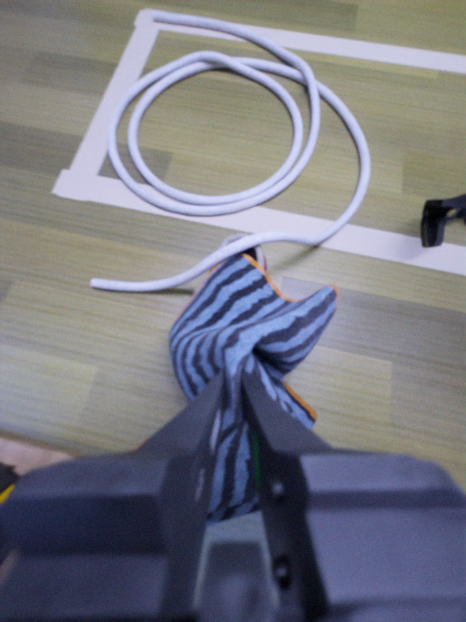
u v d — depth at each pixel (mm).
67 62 314
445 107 295
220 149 279
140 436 204
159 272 241
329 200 262
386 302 233
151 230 253
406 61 315
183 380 151
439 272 241
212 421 86
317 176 270
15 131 286
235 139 283
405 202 261
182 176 270
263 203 261
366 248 247
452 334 225
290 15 337
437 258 244
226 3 344
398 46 322
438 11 340
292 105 285
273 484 58
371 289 236
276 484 58
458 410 209
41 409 209
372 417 207
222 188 266
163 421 206
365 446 202
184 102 297
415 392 212
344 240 250
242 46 322
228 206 250
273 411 83
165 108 295
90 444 202
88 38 326
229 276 180
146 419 207
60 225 254
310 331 133
